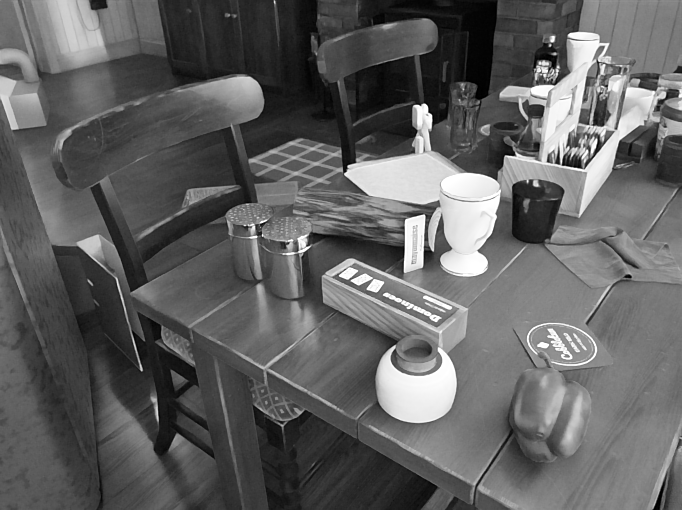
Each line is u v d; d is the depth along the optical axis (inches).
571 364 27.49
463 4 135.88
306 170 123.20
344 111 66.33
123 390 69.48
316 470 49.08
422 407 24.30
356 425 25.39
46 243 62.12
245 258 33.70
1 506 47.83
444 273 34.58
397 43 71.51
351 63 66.60
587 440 23.77
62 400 49.98
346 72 65.99
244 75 52.44
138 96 176.56
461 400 25.89
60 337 55.37
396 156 50.34
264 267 34.19
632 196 42.21
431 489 56.38
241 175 54.78
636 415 24.80
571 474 22.42
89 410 62.24
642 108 53.36
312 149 133.39
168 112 48.34
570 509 21.17
